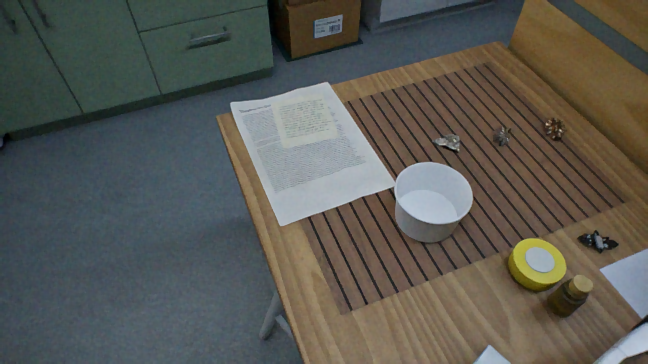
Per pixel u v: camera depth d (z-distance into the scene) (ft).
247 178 2.532
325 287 2.116
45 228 5.194
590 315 2.024
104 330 4.443
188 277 4.796
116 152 5.928
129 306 4.597
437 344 1.947
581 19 2.684
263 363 4.237
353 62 7.097
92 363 4.247
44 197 5.473
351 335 1.974
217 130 6.172
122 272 4.837
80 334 4.420
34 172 5.722
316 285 2.123
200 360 4.258
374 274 2.152
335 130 2.752
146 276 4.806
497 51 3.256
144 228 5.185
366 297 2.080
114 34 5.293
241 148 2.675
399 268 2.171
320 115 2.831
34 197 5.474
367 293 2.092
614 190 2.458
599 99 2.731
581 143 2.683
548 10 2.892
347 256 2.214
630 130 2.597
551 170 2.549
